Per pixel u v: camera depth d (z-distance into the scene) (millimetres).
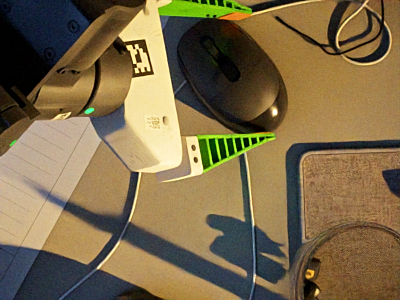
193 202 879
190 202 879
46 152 880
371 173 876
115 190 879
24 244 878
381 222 874
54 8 596
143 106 725
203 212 878
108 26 620
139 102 723
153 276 877
